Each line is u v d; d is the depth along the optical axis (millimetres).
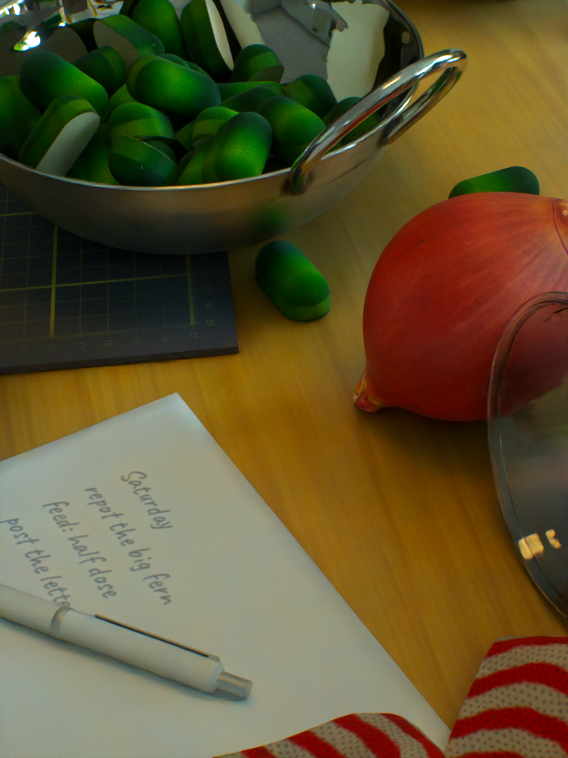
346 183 535
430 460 480
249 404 504
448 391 458
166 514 466
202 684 408
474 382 454
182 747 399
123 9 634
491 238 448
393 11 588
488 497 467
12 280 556
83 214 519
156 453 487
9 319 539
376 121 546
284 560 449
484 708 398
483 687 402
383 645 424
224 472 479
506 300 443
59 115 538
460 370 451
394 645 423
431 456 482
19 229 582
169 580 445
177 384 513
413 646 423
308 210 533
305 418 498
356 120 465
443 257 449
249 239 535
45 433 497
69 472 482
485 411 466
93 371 520
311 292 531
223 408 503
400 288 456
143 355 521
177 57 580
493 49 684
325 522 461
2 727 406
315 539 456
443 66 473
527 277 444
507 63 674
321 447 487
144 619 434
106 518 465
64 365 520
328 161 512
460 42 690
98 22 615
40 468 483
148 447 489
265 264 545
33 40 615
